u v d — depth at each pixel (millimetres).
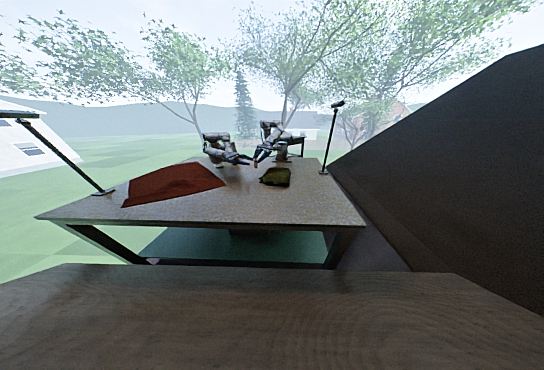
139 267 570
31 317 346
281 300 407
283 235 1008
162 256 855
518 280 664
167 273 532
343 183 2161
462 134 1429
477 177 1073
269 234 1018
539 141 988
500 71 1720
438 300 414
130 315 354
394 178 1587
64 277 501
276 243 943
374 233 1259
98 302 393
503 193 915
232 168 1034
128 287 454
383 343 295
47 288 446
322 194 665
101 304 386
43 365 253
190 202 604
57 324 329
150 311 366
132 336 304
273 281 492
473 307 390
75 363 256
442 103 2004
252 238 984
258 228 522
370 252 1078
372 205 1515
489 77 1769
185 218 505
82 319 342
